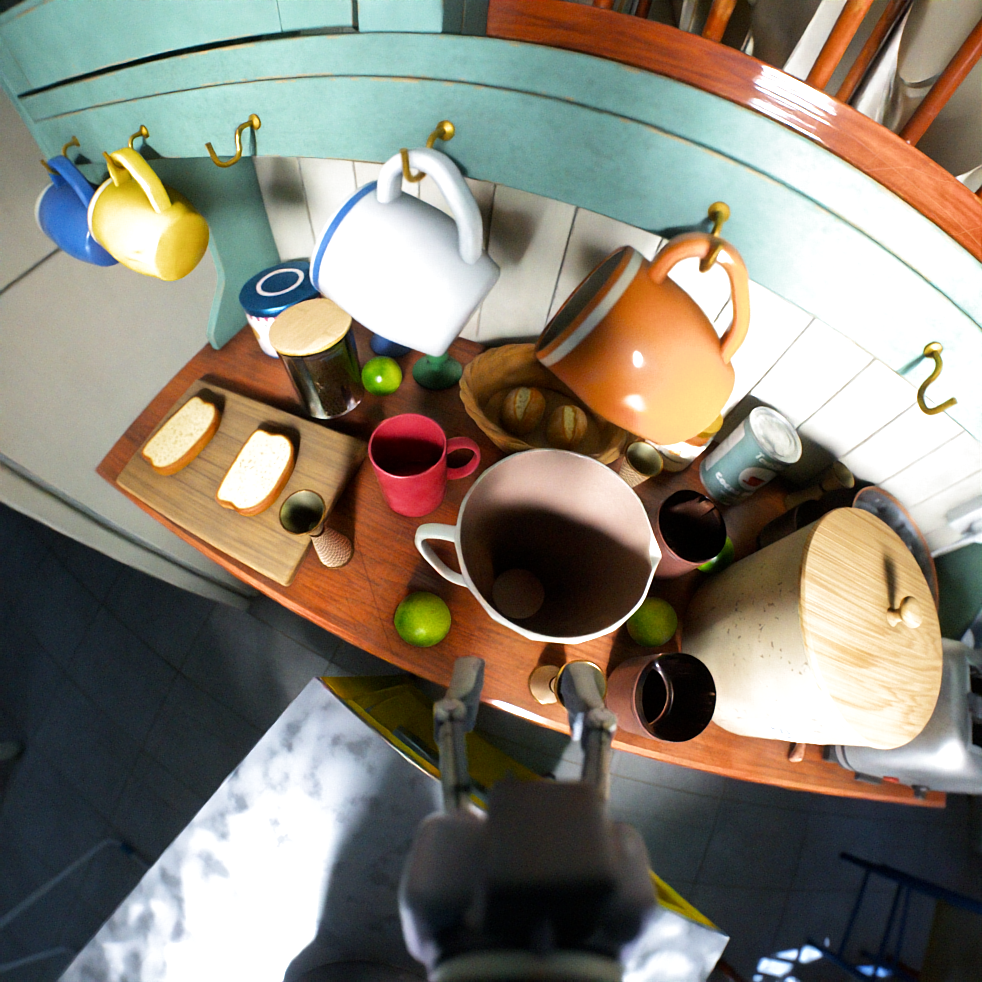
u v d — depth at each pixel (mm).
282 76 118
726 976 661
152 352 504
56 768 721
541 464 285
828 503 550
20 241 231
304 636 1145
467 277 165
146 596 1088
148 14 86
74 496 437
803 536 290
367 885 256
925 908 753
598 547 317
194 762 879
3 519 1052
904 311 115
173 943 181
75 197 178
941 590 475
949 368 119
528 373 538
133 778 795
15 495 332
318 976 189
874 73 138
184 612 1096
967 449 334
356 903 245
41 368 323
